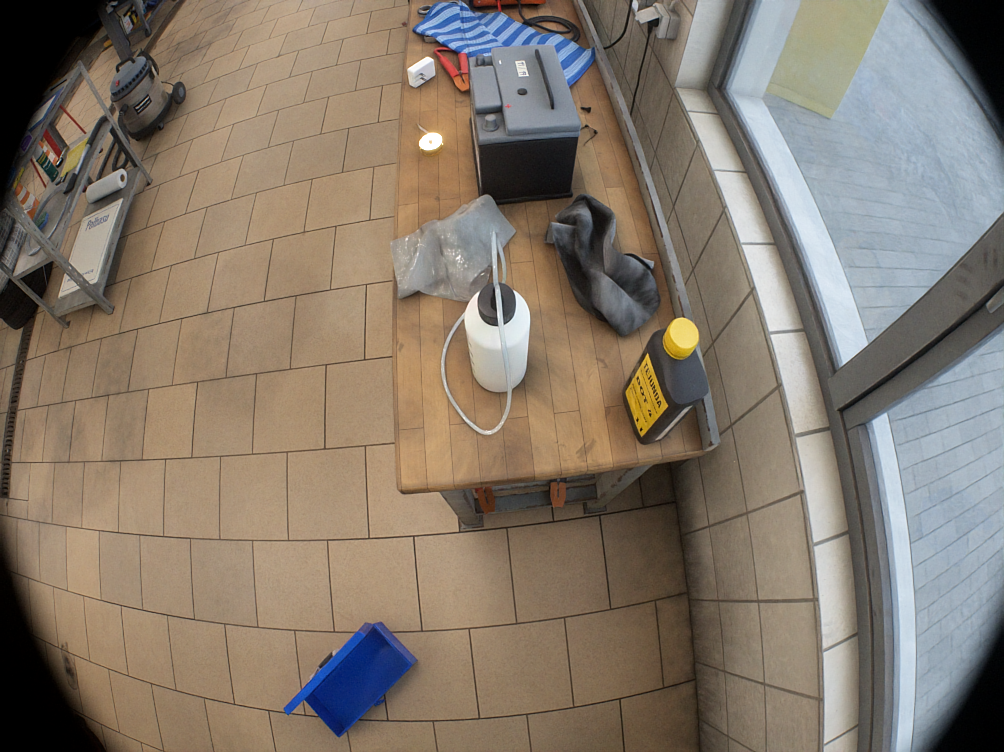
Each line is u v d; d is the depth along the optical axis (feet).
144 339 5.627
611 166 3.221
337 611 4.607
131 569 4.538
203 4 9.344
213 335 5.648
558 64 2.727
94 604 4.284
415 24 3.873
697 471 4.432
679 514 4.949
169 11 9.597
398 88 7.185
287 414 5.317
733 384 3.590
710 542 4.152
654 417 2.244
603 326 2.801
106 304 5.595
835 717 2.107
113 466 4.981
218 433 5.212
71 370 5.441
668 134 4.185
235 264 6.017
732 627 3.623
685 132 3.809
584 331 2.789
